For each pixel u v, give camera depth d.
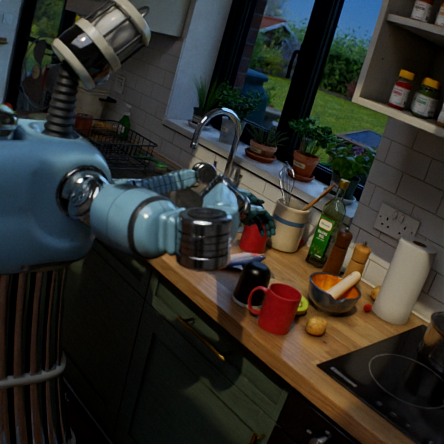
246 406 1.328
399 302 1.465
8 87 4.732
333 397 1.088
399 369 1.246
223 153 2.174
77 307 1.988
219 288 1.417
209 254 0.892
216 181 1.212
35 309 1.228
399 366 1.260
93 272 1.880
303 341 1.274
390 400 1.114
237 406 1.352
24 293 1.190
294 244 1.774
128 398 1.742
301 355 1.213
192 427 1.508
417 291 1.458
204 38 2.405
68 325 2.056
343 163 1.749
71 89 1.145
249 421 1.322
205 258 0.894
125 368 1.743
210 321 1.426
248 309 1.352
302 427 1.138
